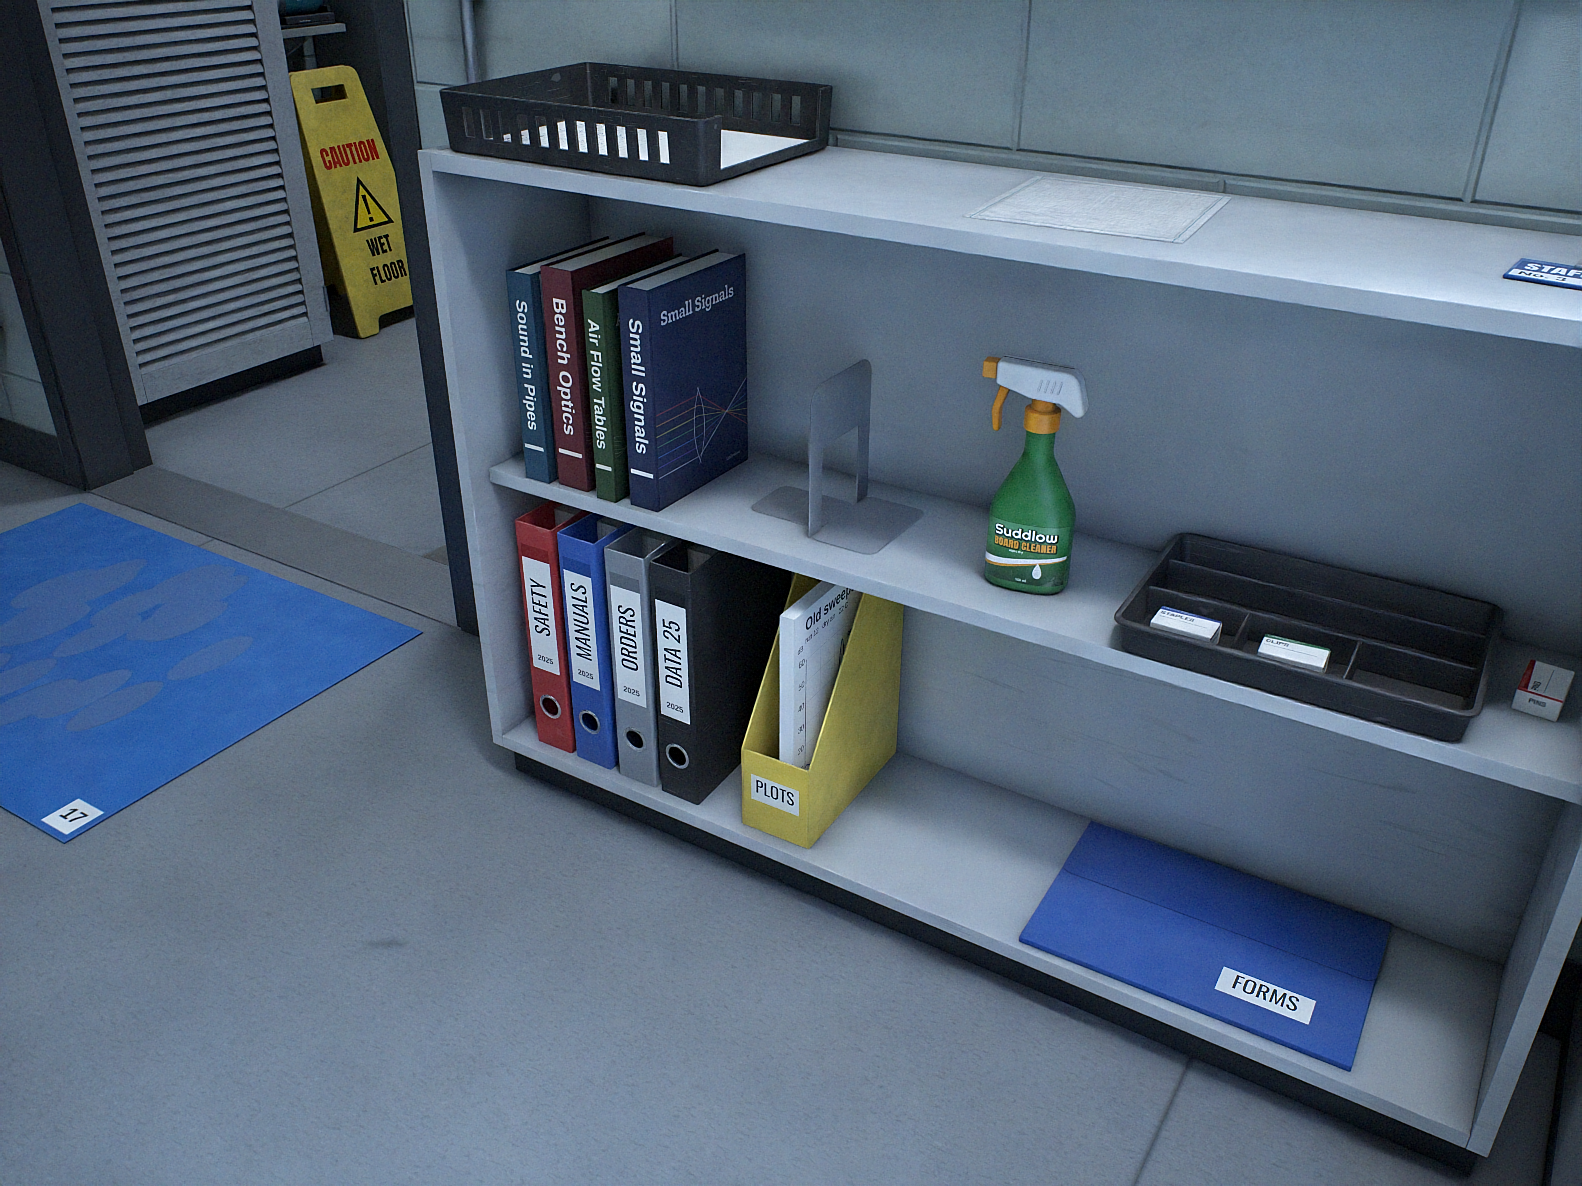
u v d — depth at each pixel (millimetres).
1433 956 1355
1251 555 1288
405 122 1686
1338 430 1211
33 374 2448
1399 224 1089
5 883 1555
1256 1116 1274
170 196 2695
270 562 2268
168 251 2722
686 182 1203
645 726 1556
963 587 1288
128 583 2192
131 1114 1270
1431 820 1321
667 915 1513
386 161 3372
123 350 2511
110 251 2617
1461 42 1052
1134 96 1202
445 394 1860
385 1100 1285
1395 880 1370
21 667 1964
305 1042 1348
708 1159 1229
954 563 1332
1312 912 1399
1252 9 1122
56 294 2362
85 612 2108
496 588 1604
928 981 1426
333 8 3347
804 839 1493
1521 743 1063
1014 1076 1315
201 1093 1292
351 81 3282
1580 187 1050
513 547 1611
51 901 1528
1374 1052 1245
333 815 1668
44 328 2361
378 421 2840
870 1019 1378
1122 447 1331
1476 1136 1161
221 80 2722
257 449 2702
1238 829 1445
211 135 2736
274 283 2950
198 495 2498
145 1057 1330
